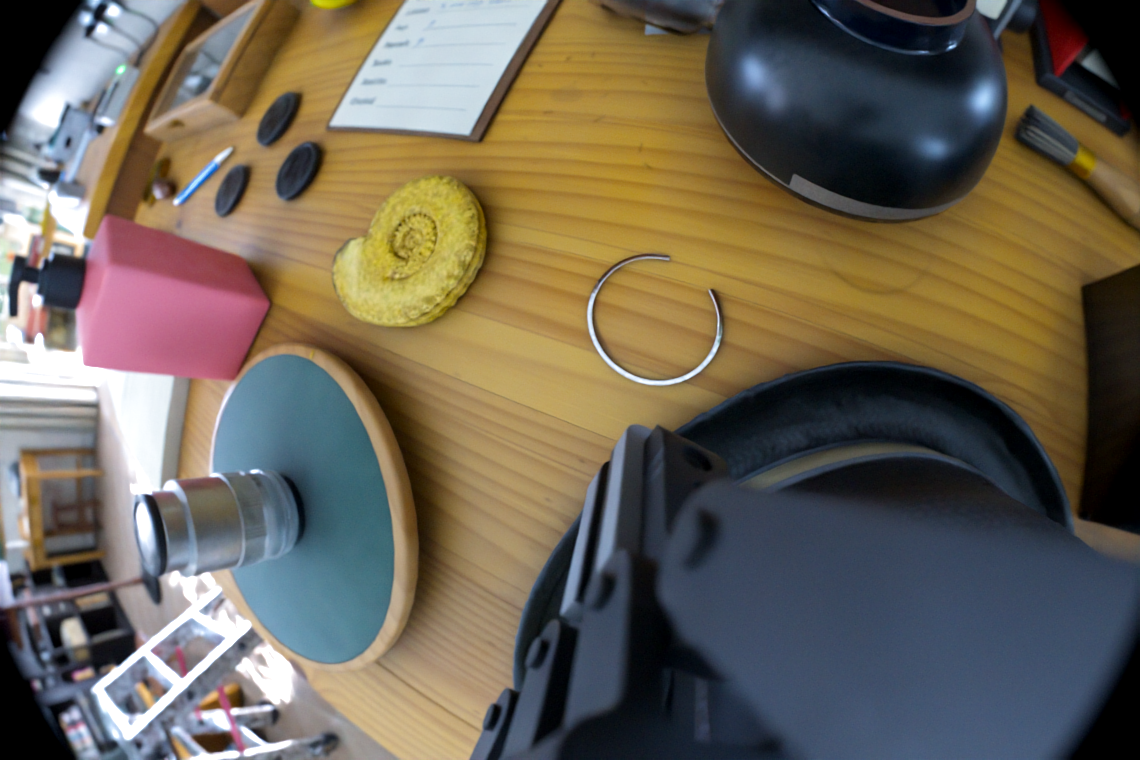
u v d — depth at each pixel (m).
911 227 0.148
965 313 0.139
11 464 1.551
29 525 1.710
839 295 0.158
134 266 0.164
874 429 0.149
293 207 0.270
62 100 0.734
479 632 0.199
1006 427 0.120
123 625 1.976
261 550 0.175
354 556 0.194
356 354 0.235
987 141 0.087
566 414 0.192
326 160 0.263
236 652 0.994
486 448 0.203
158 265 0.184
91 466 2.356
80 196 0.409
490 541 0.200
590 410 0.189
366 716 0.223
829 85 0.096
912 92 0.084
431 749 0.206
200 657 1.596
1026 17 0.093
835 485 0.116
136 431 0.324
